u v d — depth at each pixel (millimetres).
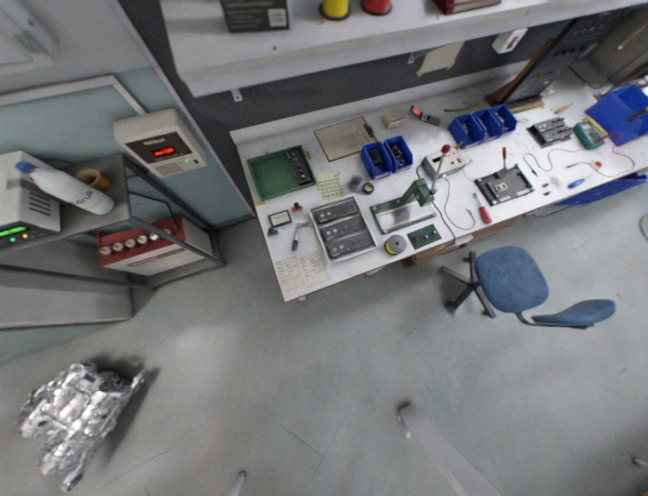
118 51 653
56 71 645
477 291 1673
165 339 1562
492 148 1188
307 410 1477
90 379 1307
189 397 1464
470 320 1716
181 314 1617
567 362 1659
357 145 1141
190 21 509
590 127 1226
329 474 1380
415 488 1381
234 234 1827
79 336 1538
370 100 1160
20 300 1009
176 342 1559
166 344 1552
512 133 1229
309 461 1394
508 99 1217
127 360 1510
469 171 1133
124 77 714
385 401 1517
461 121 1194
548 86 1327
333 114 1157
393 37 552
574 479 1439
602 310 1021
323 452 1412
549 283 1844
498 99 1242
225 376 1512
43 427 1205
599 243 1985
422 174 1112
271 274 1742
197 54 478
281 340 1600
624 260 1945
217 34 501
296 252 952
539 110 1296
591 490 1426
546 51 997
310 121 1145
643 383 1643
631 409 1584
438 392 1552
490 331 1698
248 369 1532
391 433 1463
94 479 1313
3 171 736
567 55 1053
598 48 1407
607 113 1227
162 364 1514
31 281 1073
